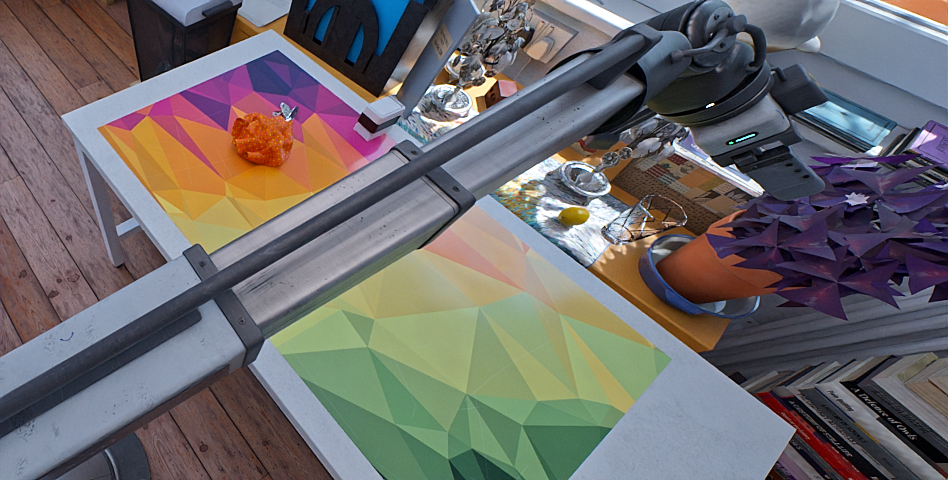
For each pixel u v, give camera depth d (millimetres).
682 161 857
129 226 1356
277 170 816
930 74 762
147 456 1216
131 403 258
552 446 575
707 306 813
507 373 624
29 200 1672
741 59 351
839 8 802
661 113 400
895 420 650
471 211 776
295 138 861
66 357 276
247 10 1290
